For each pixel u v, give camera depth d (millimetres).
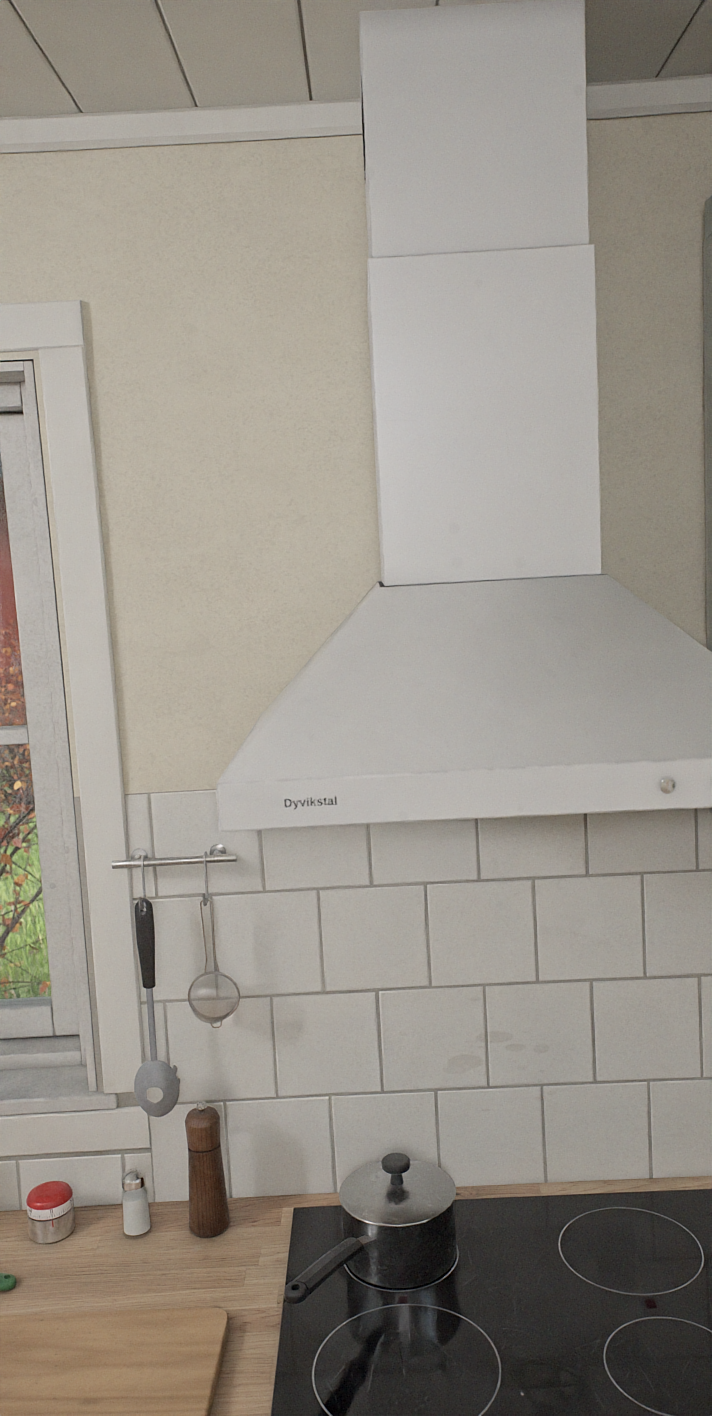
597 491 1288
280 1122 1646
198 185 1484
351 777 1084
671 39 1346
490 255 1256
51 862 1747
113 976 1613
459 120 1243
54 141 1463
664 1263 1447
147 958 1547
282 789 1086
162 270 1498
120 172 1482
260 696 1570
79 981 1721
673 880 1596
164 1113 1574
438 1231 1431
